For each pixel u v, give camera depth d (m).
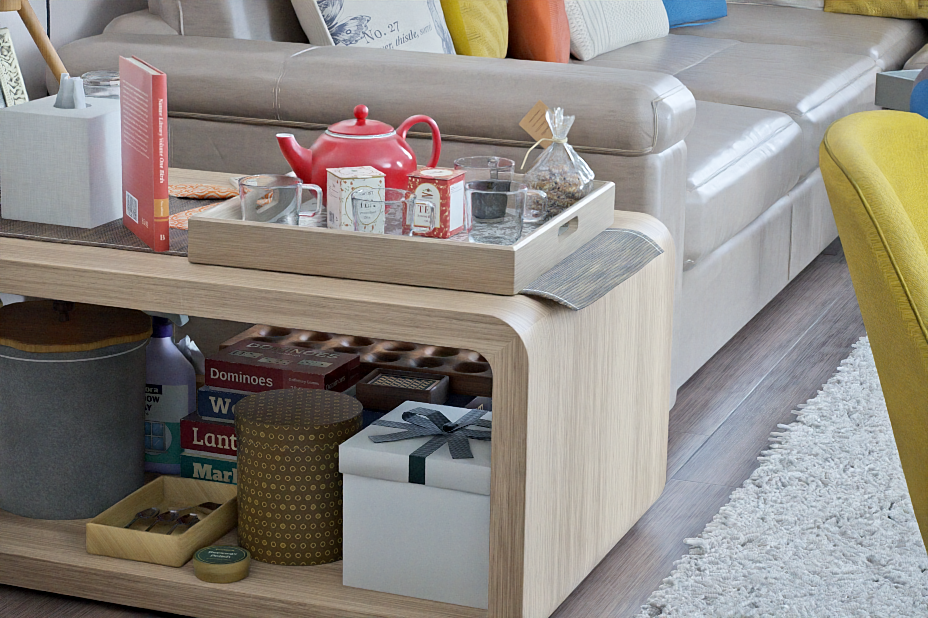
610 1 4.680
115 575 2.890
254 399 2.972
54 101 3.087
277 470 2.886
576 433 2.815
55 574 2.924
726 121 4.040
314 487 2.893
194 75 3.589
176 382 3.217
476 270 2.702
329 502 2.907
